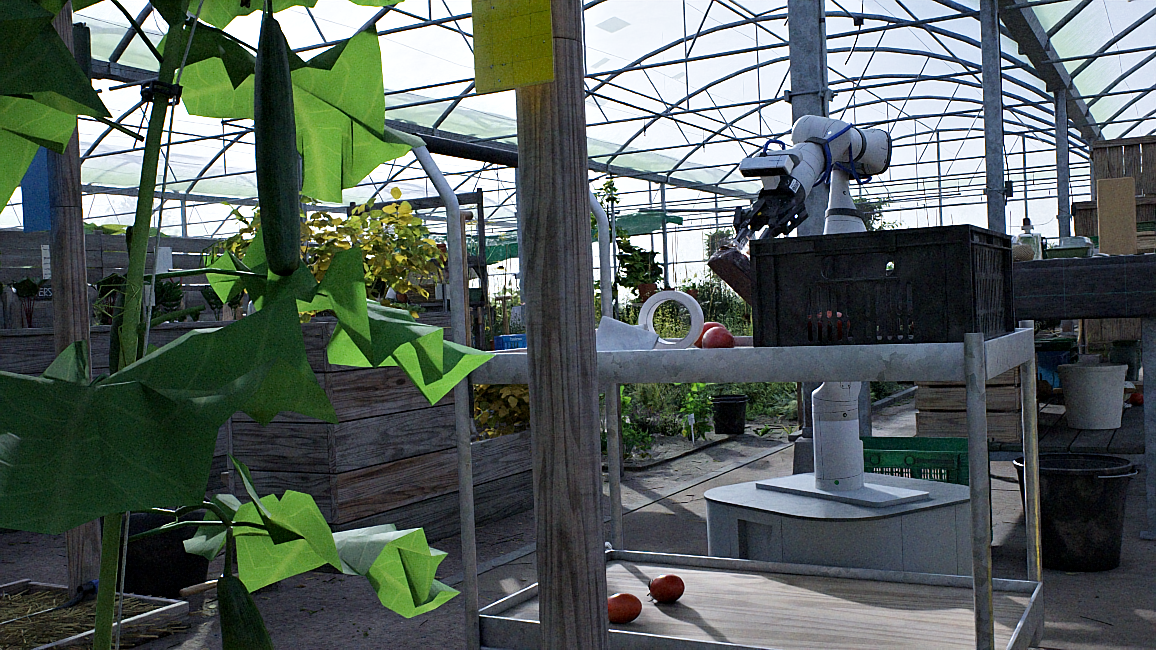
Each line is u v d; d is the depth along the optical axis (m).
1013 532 3.189
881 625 1.676
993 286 1.647
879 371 1.439
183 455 0.538
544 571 1.233
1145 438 3.039
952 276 1.444
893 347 1.429
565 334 1.214
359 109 0.929
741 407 5.788
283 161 0.818
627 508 3.830
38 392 0.557
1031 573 1.825
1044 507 2.737
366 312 0.780
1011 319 1.745
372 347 0.794
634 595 1.915
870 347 1.444
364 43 0.912
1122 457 3.073
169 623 2.483
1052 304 3.080
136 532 3.069
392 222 3.220
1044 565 2.767
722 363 1.545
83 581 2.626
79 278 2.628
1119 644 2.151
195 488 0.538
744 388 7.058
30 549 3.582
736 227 1.883
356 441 3.099
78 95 0.611
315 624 2.539
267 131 0.817
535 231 1.218
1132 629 2.240
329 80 0.936
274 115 0.818
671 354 1.582
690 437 5.509
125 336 0.747
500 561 3.099
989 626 1.369
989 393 3.289
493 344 8.238
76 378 0.608
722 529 2.226
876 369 1.441
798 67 3.560
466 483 1.744
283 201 0.813
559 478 1.218
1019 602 1.766
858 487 2.235
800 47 3.554
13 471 0.496
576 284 1.217
